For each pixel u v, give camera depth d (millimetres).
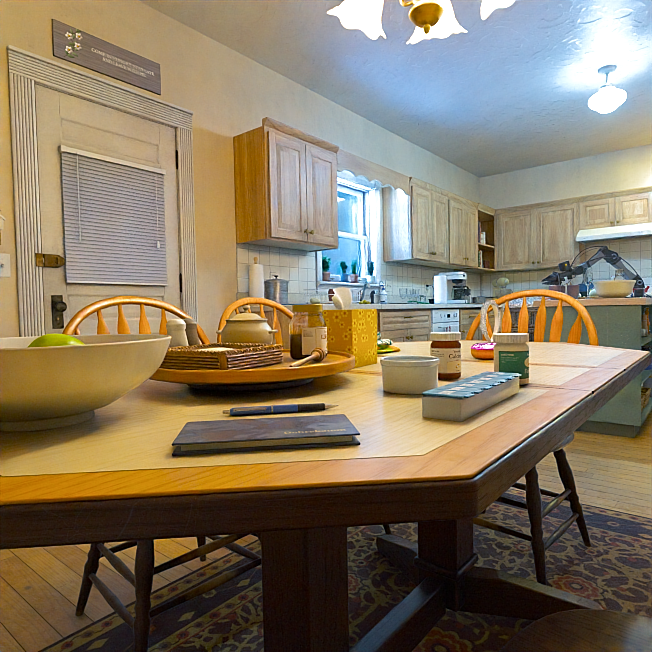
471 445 434
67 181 2545
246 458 407
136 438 480
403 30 3233
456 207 5552
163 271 2988
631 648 600
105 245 2709
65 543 327
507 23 3178
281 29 3193
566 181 6213
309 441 440
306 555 802
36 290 2437
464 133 5163
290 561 825
